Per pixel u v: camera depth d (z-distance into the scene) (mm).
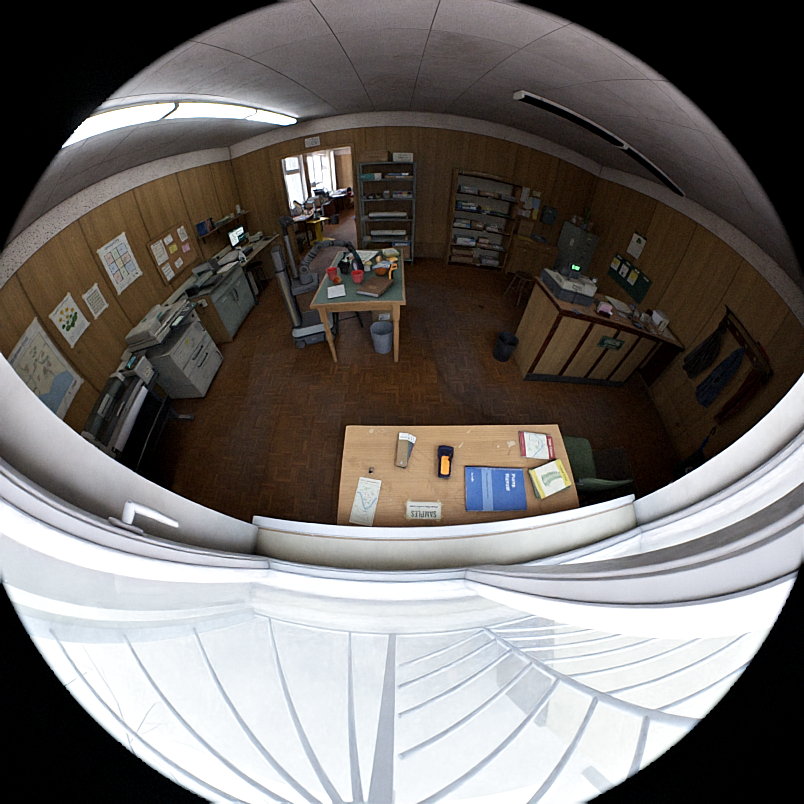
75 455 149
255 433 2005
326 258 4115
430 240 3759
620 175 1480
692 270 1105
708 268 834
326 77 558
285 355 2548
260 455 1890
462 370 2416
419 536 783
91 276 726
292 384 2313
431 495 1025
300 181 4867
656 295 1881
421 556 745
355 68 480
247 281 2838
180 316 1623
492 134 1894
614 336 1721
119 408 1115
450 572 602
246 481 1756
